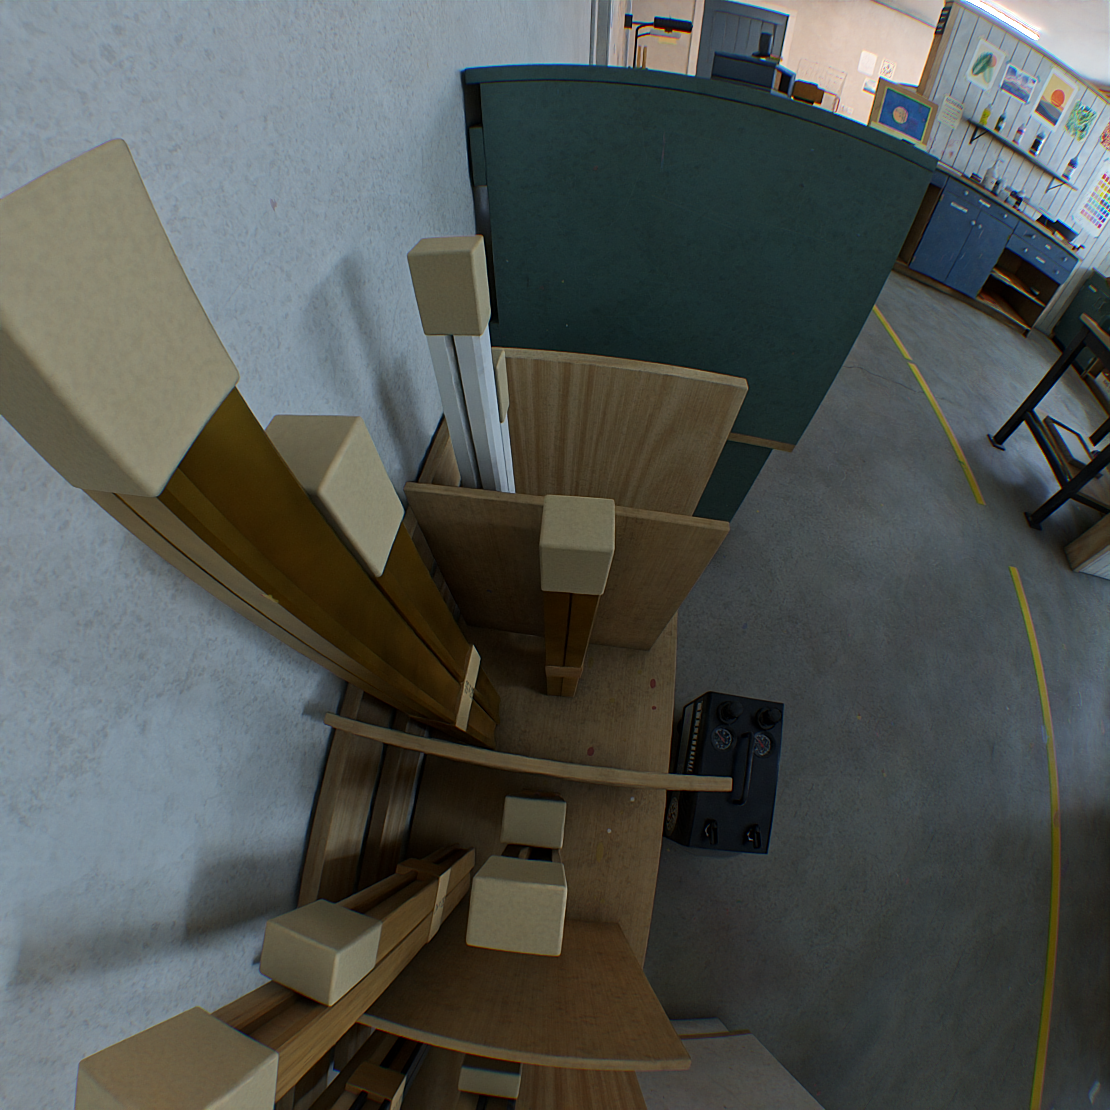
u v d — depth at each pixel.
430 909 0.268
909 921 0.561
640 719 0.555
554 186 0.375
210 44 0.067
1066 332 1.999
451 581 0.489
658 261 0.437
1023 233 1.440
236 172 0.119
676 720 0.833
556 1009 0.207
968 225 1.628
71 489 0.093
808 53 2.476
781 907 0.628
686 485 0.564
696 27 2.580
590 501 0.236
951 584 0.977
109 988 0.068
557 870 0.173
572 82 0.271
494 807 0.498
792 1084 0.271
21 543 0.074
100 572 0.109
